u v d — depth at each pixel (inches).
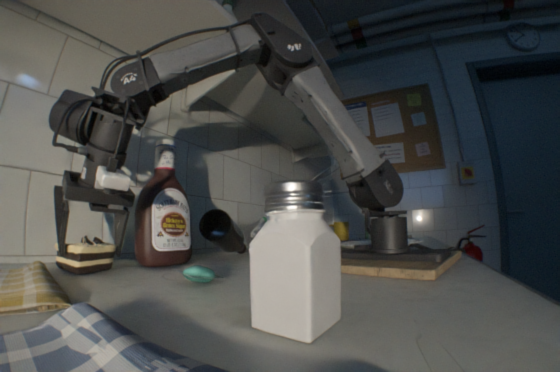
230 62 13.89
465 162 50.94
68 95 10.52
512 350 2.90
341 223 46.34
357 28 57.95
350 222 68.05
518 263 47.50
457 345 3.67
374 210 16.05
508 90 51.77
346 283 10.42
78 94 10.65
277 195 5.79
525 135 49.01
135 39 17.05
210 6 14.81
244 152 35.17
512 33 44.66
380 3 52.52
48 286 6.54
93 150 10.82
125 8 13.61
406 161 61.02
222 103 29.93
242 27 13.37
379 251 13.84
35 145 12.77
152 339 4.69
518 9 37.98
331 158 73.18
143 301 7.49
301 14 41.36
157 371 2.91
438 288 7.85
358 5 54.26
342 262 13.82
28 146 12.33
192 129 26.66
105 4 12.77
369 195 14.14
